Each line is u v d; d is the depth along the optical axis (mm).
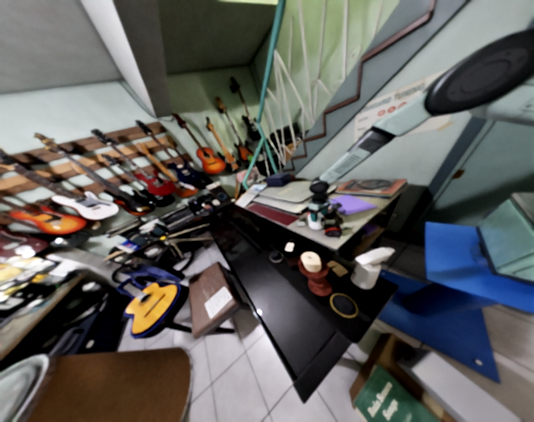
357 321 328
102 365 636
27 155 1222
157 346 1133
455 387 394
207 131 1902
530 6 380
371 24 965
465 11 438
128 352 786
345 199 792
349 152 335
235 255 878
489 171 626
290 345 414
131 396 621
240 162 2203
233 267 798
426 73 564
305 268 307
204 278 1110
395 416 452
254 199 1270
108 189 1534
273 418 656
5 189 1237
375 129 285
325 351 354
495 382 559
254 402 717
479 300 455
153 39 729
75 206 1342
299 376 345
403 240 1225
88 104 1287
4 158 1033
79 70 1096
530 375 549
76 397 511
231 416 702
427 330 729
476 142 595
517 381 547
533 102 182
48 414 449
